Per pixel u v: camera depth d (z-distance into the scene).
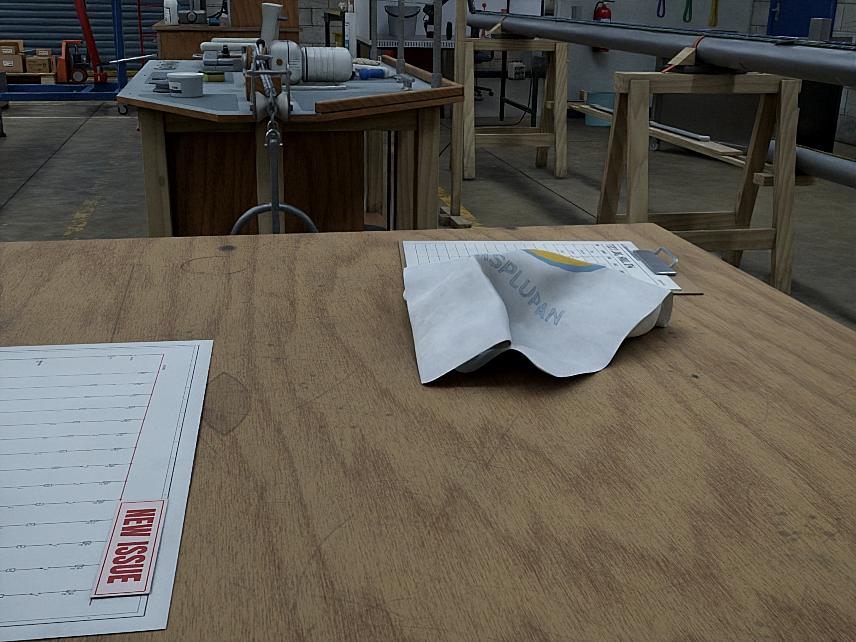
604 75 8.965
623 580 0.524
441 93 2.881
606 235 1.280
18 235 4.389
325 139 3.008
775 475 0.644
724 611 0.500
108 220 4.706
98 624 0.477
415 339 0.852
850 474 0.648
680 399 0.762
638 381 0.796
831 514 0.597
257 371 0.799
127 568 0.522
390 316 0.942
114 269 1.076
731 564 0.541
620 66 8.969
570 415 0.729
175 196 2.968
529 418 0.722
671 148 7.355
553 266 0.889
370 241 1.222
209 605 0.495
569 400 0.756
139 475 0.622
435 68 3.007
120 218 4.752
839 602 0.509
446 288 0.851
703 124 6.801
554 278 0.887
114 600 0.496
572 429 0.705
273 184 2.356
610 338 0.838
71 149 6.703
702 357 0.853
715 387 0.788
